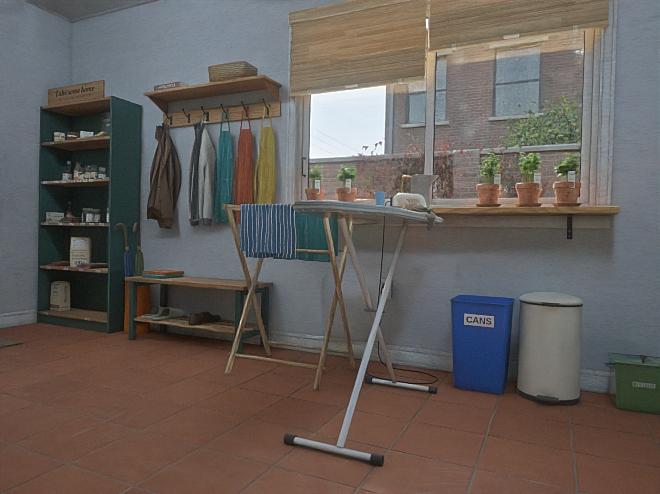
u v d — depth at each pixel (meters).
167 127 3.586
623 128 2.407
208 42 3.537
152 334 3.600
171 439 1.774
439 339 2.812
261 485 1.458
